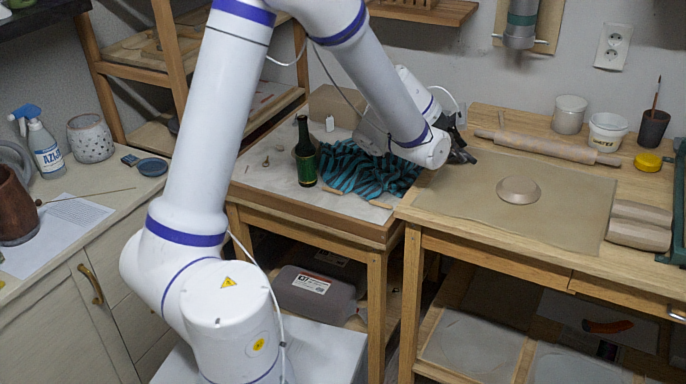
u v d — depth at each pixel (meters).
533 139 1.559
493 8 1.691
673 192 1.382
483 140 1.656
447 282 2.074
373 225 1.464
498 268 1.363
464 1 1.712
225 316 0.872
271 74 2.283
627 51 1.567
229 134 0.975
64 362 1.421
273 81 2.298
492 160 1.558
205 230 0.997
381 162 1.640
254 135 2.171
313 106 1.925
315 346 1.164
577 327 1.866
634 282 1.156
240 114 0.976
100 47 1.733
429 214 1.364
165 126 1.941
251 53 0.942
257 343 0.922
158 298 0.979
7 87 1.494
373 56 0.999
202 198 0.992
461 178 1.485
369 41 0.975
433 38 1.843
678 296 1.122
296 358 1.140
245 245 1.861
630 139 1.629
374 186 1.588
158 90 2.006
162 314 0.983
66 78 1.652
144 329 1.666
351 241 1.578
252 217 1.749
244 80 0.953
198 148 0.965
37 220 1.365
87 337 1.473
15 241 1.324
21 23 1.286
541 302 1.968
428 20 1.608
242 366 0.930
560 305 1.952
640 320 1.878
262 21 0.932
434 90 1.948
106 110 1.771
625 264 1.189
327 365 1.123
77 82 1.691
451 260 2.336
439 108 1.441
